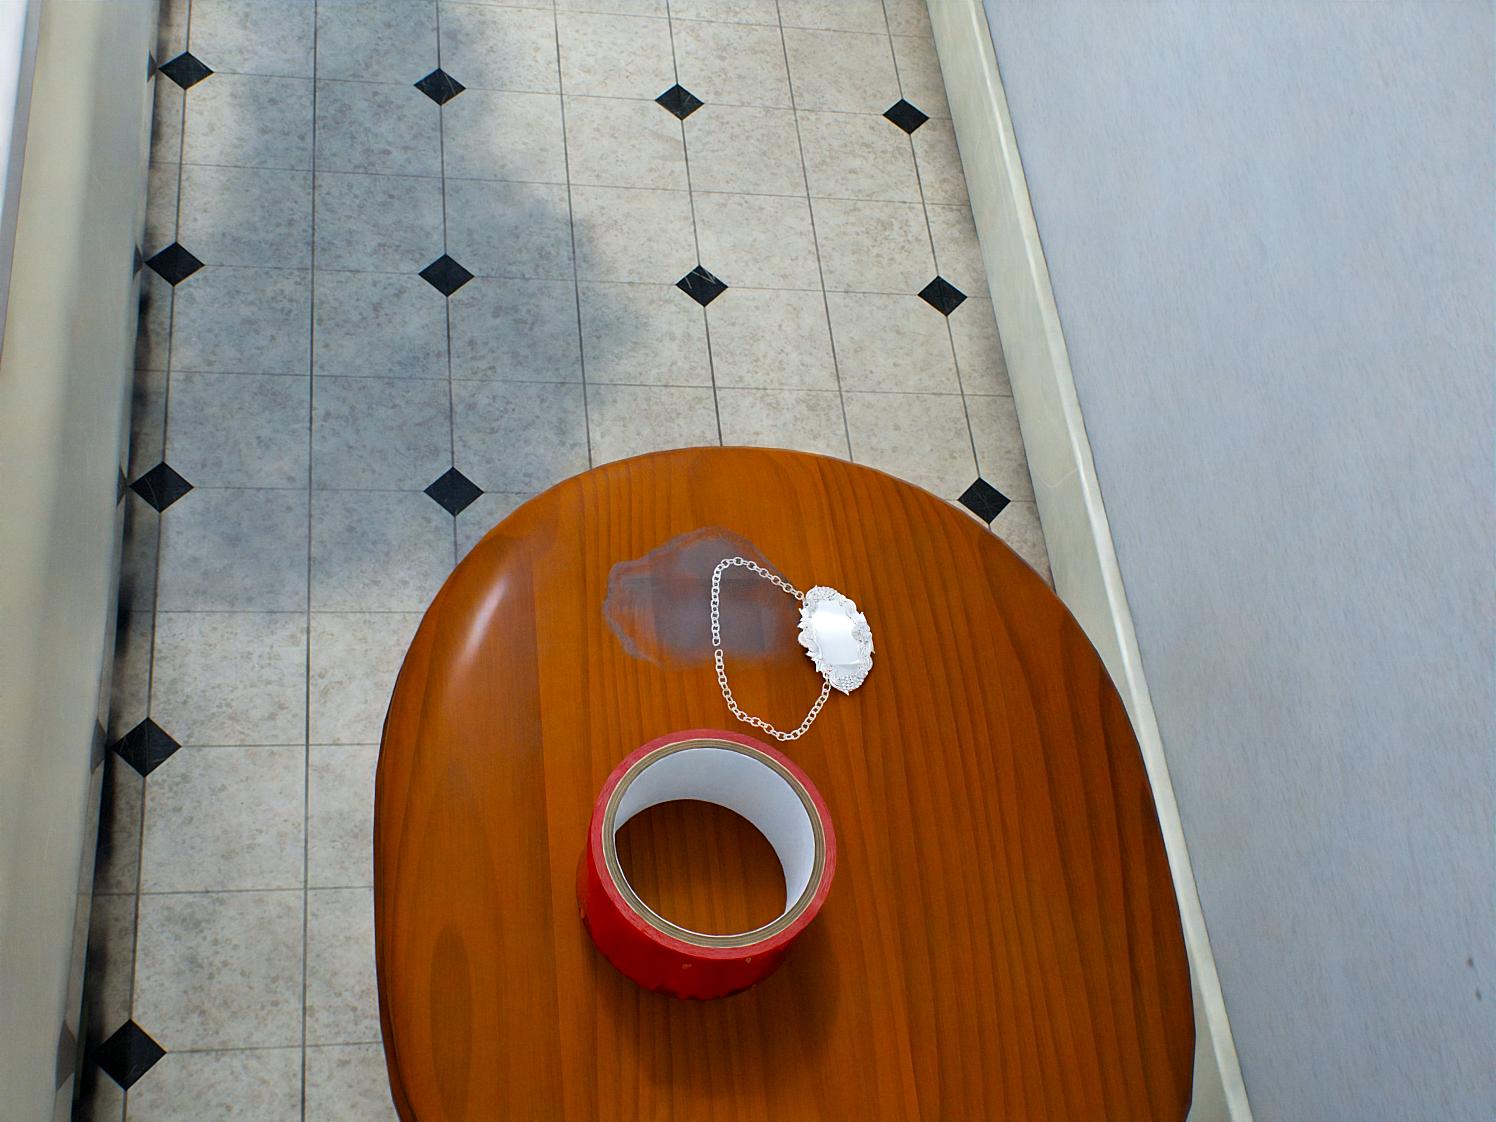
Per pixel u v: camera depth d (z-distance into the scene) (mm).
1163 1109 815
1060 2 1541
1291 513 1168
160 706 1305
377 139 1612
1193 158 1303
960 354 1615
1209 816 1272
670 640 885
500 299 1548
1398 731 1050
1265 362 1201
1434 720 1016
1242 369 1231
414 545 1411
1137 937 853
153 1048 1186
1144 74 1382
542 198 1614
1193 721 1296
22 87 894
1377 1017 1069
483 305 1541
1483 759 973
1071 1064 815
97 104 1059
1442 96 1013
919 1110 791
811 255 1640
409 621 1378
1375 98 1078
